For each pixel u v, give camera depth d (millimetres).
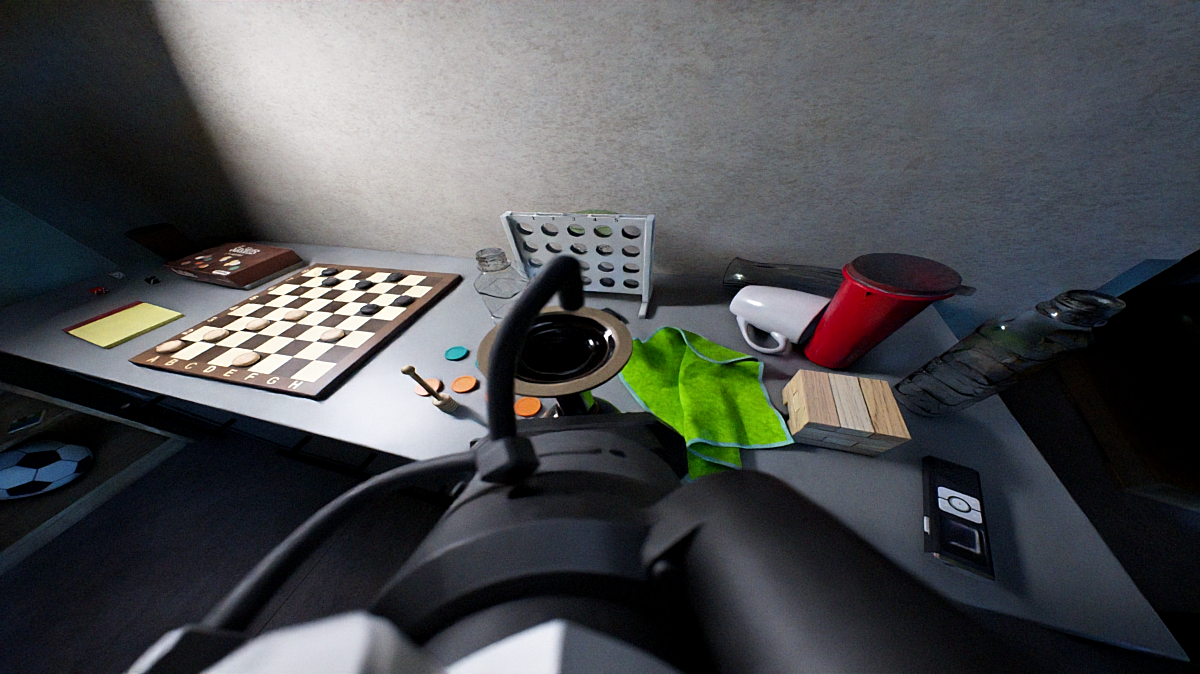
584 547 64
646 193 502
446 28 394
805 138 395
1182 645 600
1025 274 462
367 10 398
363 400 416
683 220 524
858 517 281
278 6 418
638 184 493
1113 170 351
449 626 59
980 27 295
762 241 520
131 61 534
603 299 561
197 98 561
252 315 562
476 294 597
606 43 368
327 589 909
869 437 295
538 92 425
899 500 290
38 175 884
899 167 396
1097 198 374
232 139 616
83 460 1112
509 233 467
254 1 420
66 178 863
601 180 503
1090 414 1144
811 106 369
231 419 626
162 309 606
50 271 1145
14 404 1056
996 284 484
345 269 679
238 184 715
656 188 492
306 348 484
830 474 311
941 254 468
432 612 60
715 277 602
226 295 647
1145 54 285
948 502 275
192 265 663
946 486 285
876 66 331
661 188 490
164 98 577
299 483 1155
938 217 430
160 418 534
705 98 387
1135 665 718
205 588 928
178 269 666
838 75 343
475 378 434
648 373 405
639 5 337
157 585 940
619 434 173
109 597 924
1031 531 266
